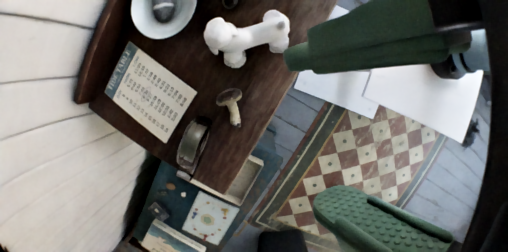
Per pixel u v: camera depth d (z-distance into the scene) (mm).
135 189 877
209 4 294
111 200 632
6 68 129
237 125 301
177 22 286
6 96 139
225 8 294
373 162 1241
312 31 67
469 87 464
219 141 321
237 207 791
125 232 993
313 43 68
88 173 420
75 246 423
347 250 75
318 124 1212
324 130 1217
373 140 1221
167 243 788
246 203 788
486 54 285
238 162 326
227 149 323
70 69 253
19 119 173
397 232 65
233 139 321
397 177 1256
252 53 303
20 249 147
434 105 474
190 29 299
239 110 314
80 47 255
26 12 131
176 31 274
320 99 1194
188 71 308
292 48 83
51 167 272
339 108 1197
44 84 208
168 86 307
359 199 95
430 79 465
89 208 476
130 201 871
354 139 1222
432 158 1236
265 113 314
